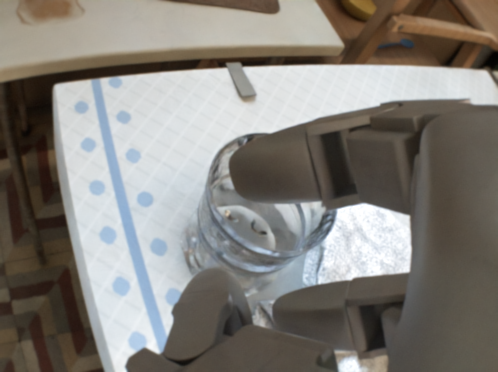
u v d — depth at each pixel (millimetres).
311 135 127
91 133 357
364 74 512
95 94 377
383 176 108
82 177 336
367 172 114
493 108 73
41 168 1117
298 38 556
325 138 129
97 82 384
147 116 384
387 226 365
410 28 649
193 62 1309
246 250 251
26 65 408
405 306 52
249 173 140
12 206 1040
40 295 963
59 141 351
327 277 317
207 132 396
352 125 122
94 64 451
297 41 552
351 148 117
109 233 322
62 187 393
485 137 62
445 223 51
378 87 508
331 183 131
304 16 587
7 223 1014
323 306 147
